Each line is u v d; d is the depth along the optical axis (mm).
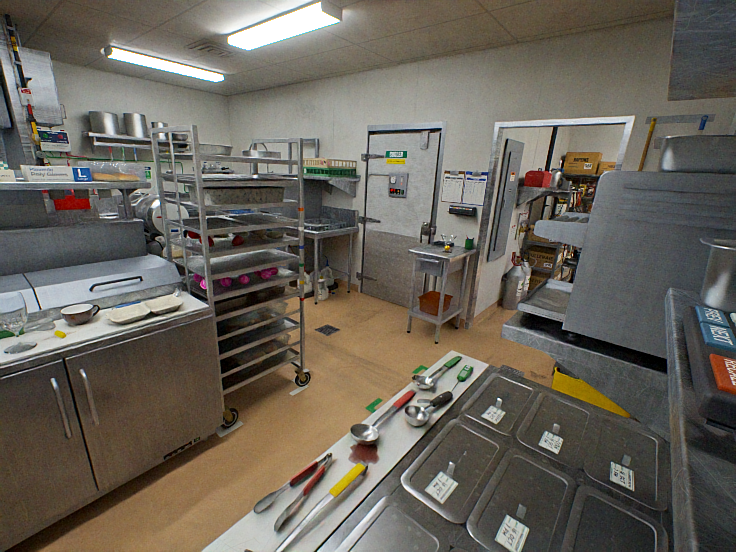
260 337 2295
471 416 1097
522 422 1081
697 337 360
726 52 347
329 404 2447
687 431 260
